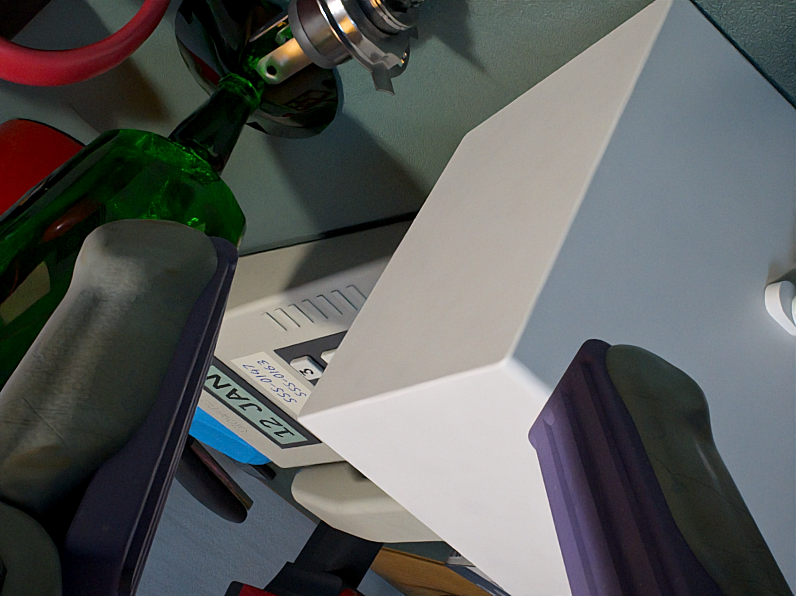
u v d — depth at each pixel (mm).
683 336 156
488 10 219
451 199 223
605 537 68
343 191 319
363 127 281
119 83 321
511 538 192
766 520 154
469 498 185
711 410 154
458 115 257
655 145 169
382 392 166
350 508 437
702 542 61
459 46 233
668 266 160
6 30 266
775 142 194
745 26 193
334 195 324
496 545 201
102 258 65
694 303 161
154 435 53
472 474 173
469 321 154
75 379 54
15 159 359
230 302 363
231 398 420
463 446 164
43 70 190
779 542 154
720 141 182
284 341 363
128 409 53
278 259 361
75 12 294
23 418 50
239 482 803
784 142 196
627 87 171
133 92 322
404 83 255
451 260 187
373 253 308
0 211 346
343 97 272
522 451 153
